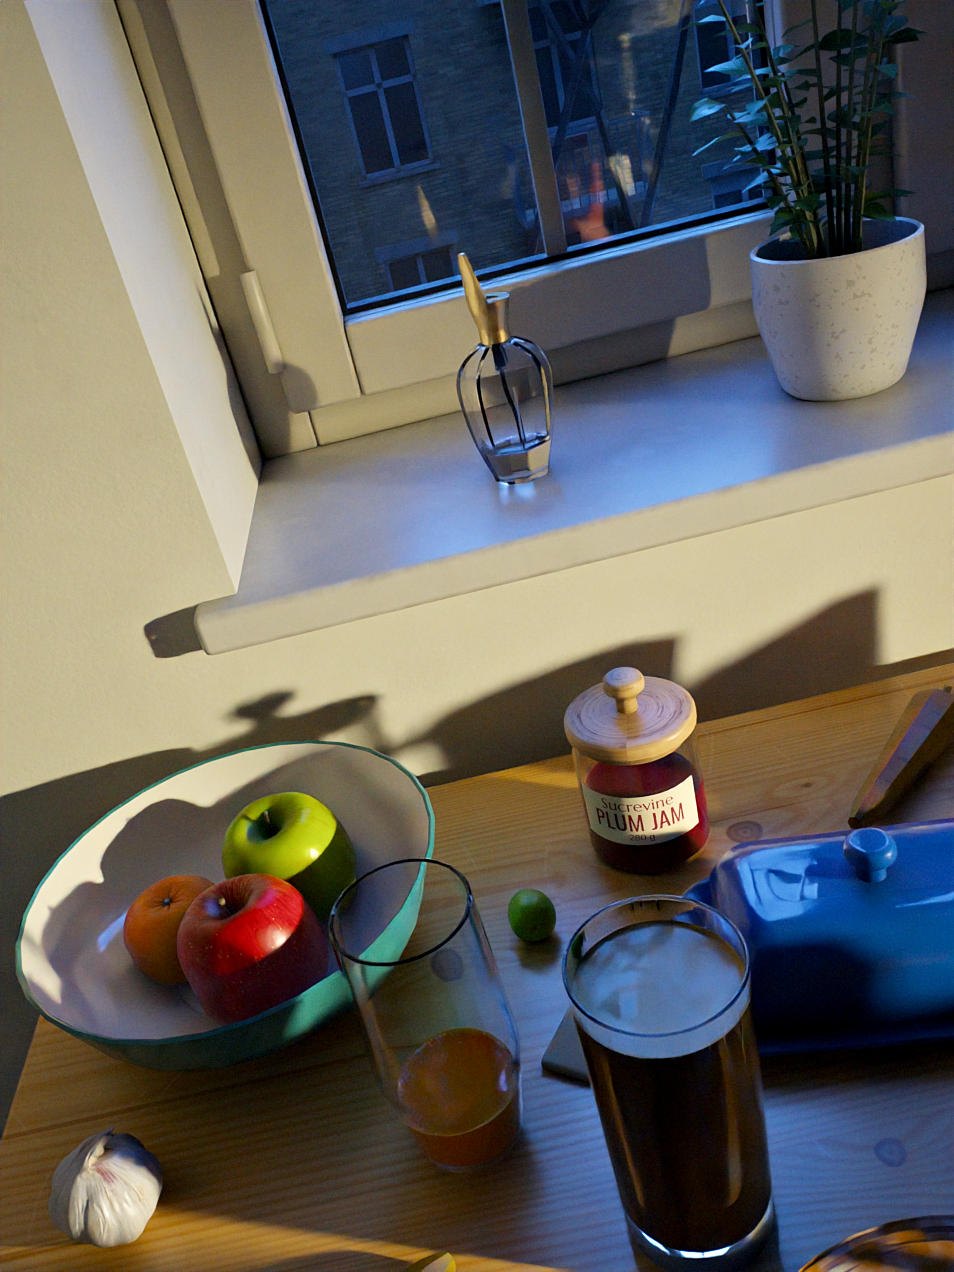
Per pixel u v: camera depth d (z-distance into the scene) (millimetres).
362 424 936
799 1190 444
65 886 642
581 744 592
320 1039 573
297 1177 503
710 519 682
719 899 525
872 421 713
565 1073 516
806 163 741
